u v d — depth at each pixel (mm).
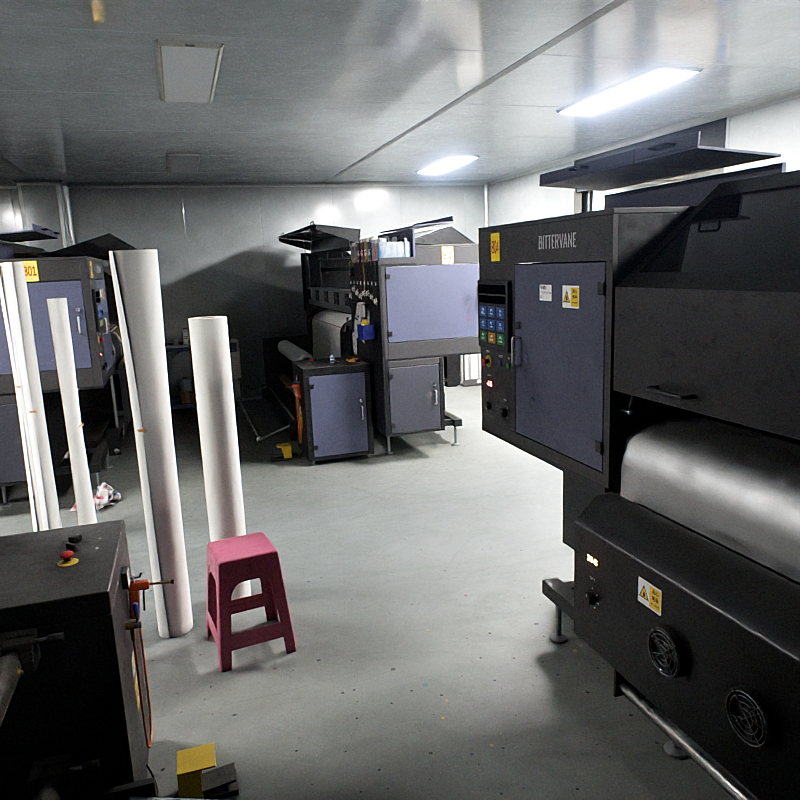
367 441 6235
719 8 3229
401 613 3486
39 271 4836
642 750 2452
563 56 3895
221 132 5617
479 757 2452
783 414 1635
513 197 9203
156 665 3114
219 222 8904
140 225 8626
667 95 4966
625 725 2586
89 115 4835
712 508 1942
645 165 2589
